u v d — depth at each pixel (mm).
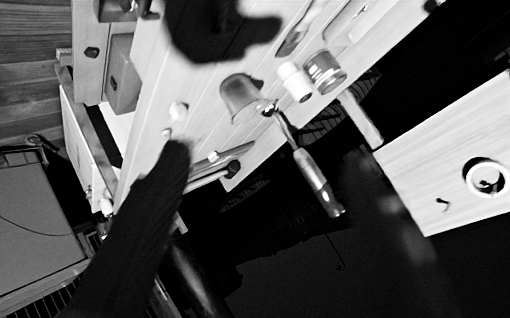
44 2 964
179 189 133
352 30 678
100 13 856
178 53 406
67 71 1234
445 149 667
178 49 398
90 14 855
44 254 1261
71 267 1308
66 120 1496
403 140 740
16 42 1031
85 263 1367
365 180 123
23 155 1431
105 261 84
